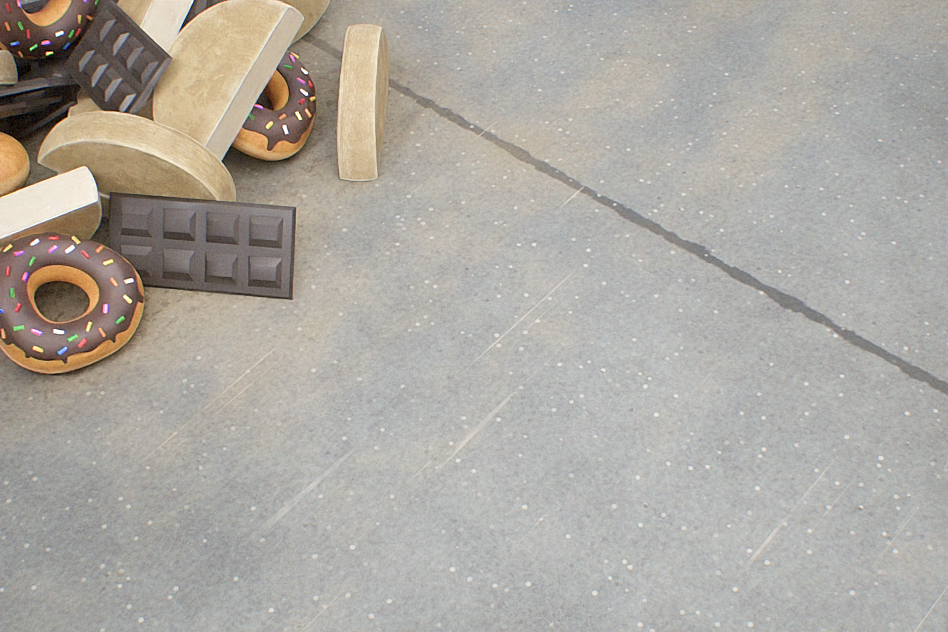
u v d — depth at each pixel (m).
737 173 1.031
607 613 0.799
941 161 1.033
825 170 1.030
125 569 0.828
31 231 0.931
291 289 0.961
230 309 0.960
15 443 0.891
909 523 0.831
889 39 1.128
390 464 0.871
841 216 0.999
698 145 1.052
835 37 1.131
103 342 0.911
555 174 1.036
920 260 0.969
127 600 0.814
